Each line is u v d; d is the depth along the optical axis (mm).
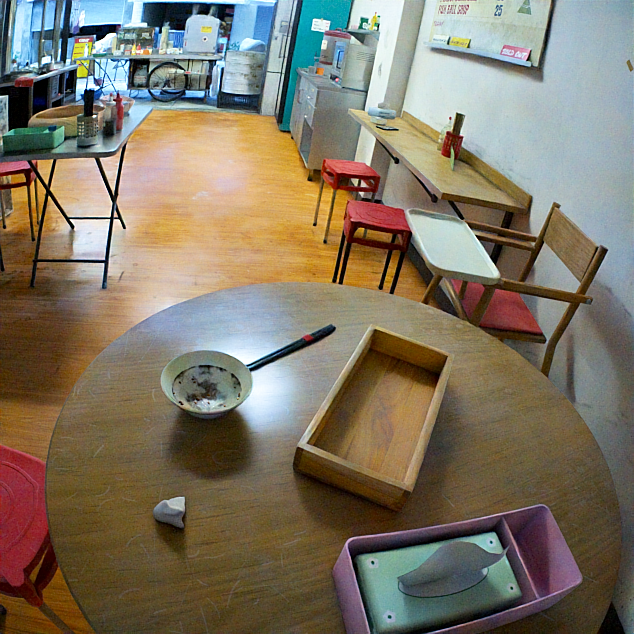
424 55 2685
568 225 1306
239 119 5731
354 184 3729
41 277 2122
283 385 720
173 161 3884
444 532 472
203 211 3039
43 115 1875
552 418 745
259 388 706
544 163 1602
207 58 6085
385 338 793
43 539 662
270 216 3123
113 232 2623
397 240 3135
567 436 711
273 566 470
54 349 1724
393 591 399
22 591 580
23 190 3026
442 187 1695
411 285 2639
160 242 2597
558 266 1546
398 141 2288
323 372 760
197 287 2270
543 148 1600
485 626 394
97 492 500
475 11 1963
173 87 6357
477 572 423
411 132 2614
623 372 1200
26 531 663
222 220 2959
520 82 1702
